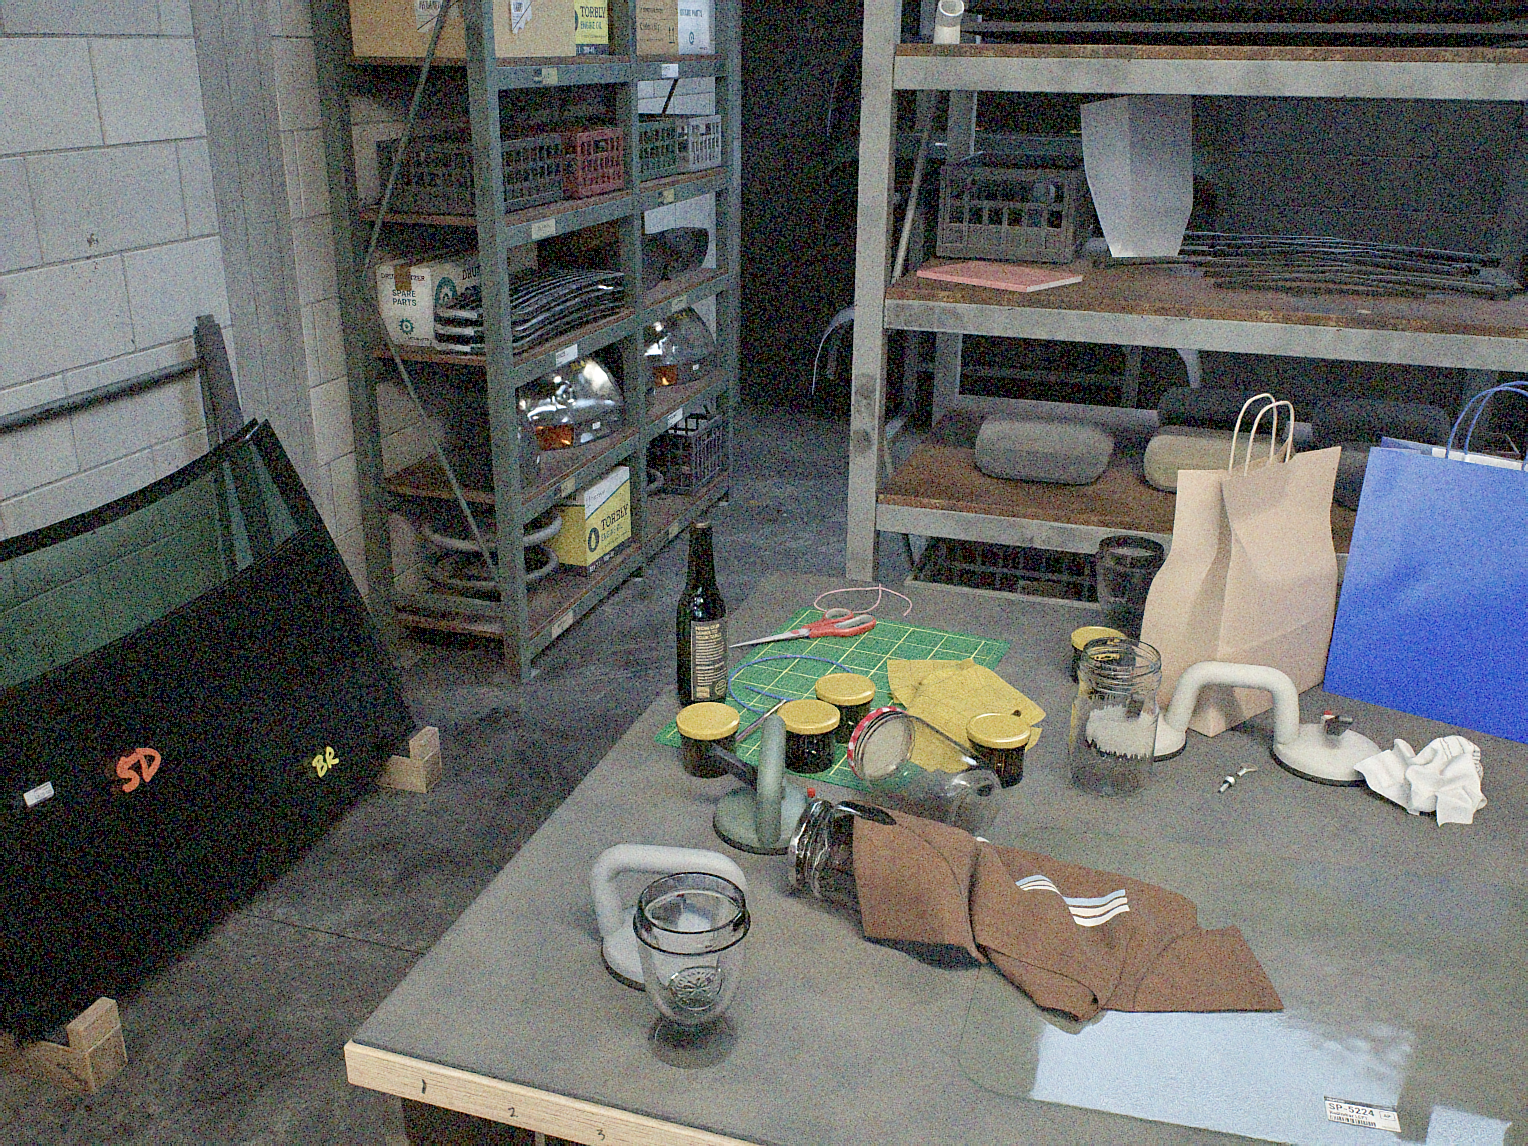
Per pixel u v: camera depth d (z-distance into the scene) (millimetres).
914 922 1191
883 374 2380
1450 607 1604
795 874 1256
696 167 4478
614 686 3683
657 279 4474
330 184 3348
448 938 1227
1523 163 2601
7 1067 2295
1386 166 5376
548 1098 1055
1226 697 1586
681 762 1529
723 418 5033
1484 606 1583
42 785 2293
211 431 3028
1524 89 1933
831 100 5432
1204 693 1583
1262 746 1574
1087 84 2106
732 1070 1073
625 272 4072
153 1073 2297
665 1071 1071
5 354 2519
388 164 3406
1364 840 1390
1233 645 1562
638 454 4264
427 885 2812
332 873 2850
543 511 3677
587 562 4076
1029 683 1725
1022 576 2799
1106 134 2522
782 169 6116
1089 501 2411
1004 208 2546
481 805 3107
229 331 3086
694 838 1384
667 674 3755
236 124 3028
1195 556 1573
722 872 1164
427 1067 1085
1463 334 2065
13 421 2510
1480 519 1571
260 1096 2249
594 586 4061
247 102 3053
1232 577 1527
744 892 1172
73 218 2631
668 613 4154
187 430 2997
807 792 1394
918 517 2432
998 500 2412
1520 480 1543
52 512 2667
